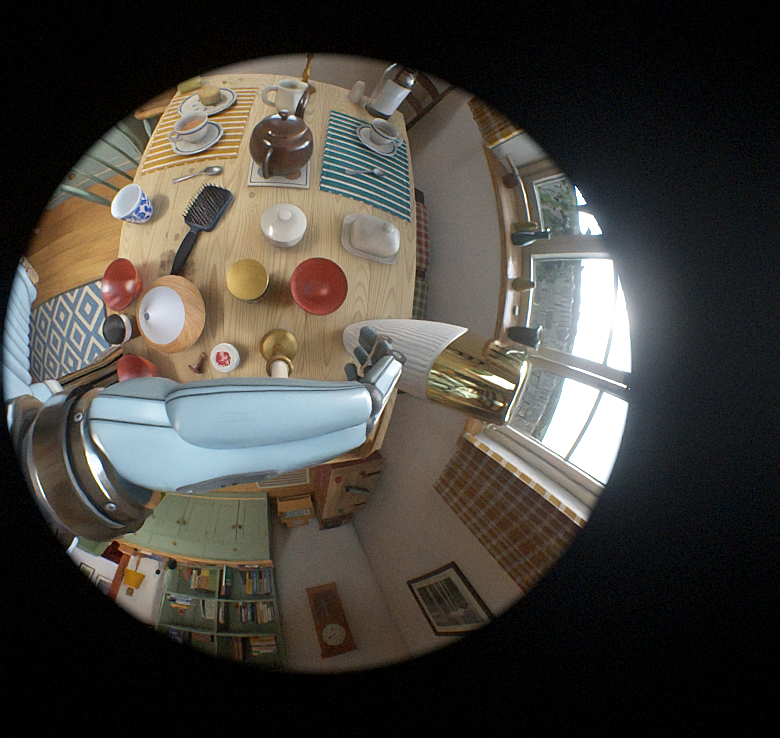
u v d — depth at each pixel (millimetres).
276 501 1662
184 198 222
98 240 500
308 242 331
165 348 258
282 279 346
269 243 284
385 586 703
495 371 84
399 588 570
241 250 304
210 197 230
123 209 154
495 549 200
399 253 384
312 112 181
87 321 650
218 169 213
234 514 1215
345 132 225
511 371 76
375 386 73
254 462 51
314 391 56
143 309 215
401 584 575
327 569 989
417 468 809
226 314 340
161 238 241
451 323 651
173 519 946
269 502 1645
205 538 890
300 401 52
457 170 361
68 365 641
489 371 87
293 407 50
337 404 57
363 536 1246
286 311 370
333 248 347
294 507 1509
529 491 196
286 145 160
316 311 335
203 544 830
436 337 141
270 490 1570
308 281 344
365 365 176
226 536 972
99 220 438
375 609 544
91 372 243
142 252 235
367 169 283
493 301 434
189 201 229
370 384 73
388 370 88
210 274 304
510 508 232
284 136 142
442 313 698
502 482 289
